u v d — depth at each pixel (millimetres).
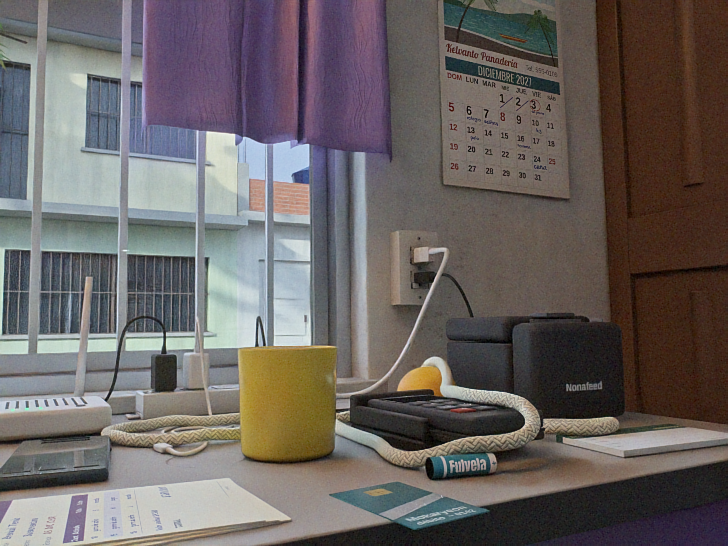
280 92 949
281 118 947
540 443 558
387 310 1023
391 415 550
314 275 1061
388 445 498
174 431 639
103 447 520
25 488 424
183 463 496
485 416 482
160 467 483
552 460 487
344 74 972
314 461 497
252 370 499
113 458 520
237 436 588
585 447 529
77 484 433
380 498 384
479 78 1148
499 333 688
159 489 402
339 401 900
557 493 398
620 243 1241
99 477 438
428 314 1061
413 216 1063
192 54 874
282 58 949
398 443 539
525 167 1182
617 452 497
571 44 1281
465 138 1120
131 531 318
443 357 1068
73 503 372
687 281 1129
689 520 487
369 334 1004
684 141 1132
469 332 741
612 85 1269
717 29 1092
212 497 381
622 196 1240
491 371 700
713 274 1087
